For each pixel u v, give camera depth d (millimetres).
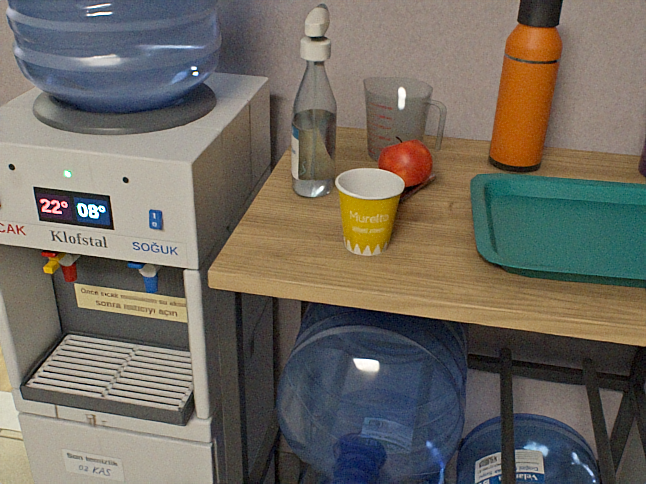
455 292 776
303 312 1370
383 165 966
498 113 1032
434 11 1112
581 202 969
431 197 975
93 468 1143
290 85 1214
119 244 918
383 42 1149
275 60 1197
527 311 749
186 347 1153
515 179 980
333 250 845
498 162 1053
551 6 941
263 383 1359
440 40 1131
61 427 1110
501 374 1290
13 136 894
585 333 746
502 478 1085
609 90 1120
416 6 1113
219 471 1127
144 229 900
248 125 1055
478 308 756
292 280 787
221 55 1211
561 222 917
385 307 777
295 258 827
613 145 1160
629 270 821
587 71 1112
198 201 882
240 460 951
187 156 858
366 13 1132
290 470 1649
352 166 1056
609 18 1069
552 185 976
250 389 1263
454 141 1154
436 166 1066
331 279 790
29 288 1072
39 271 1093
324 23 868
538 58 964
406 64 1159
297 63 1193
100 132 906
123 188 877
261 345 1306
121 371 1099
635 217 936
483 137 1194
